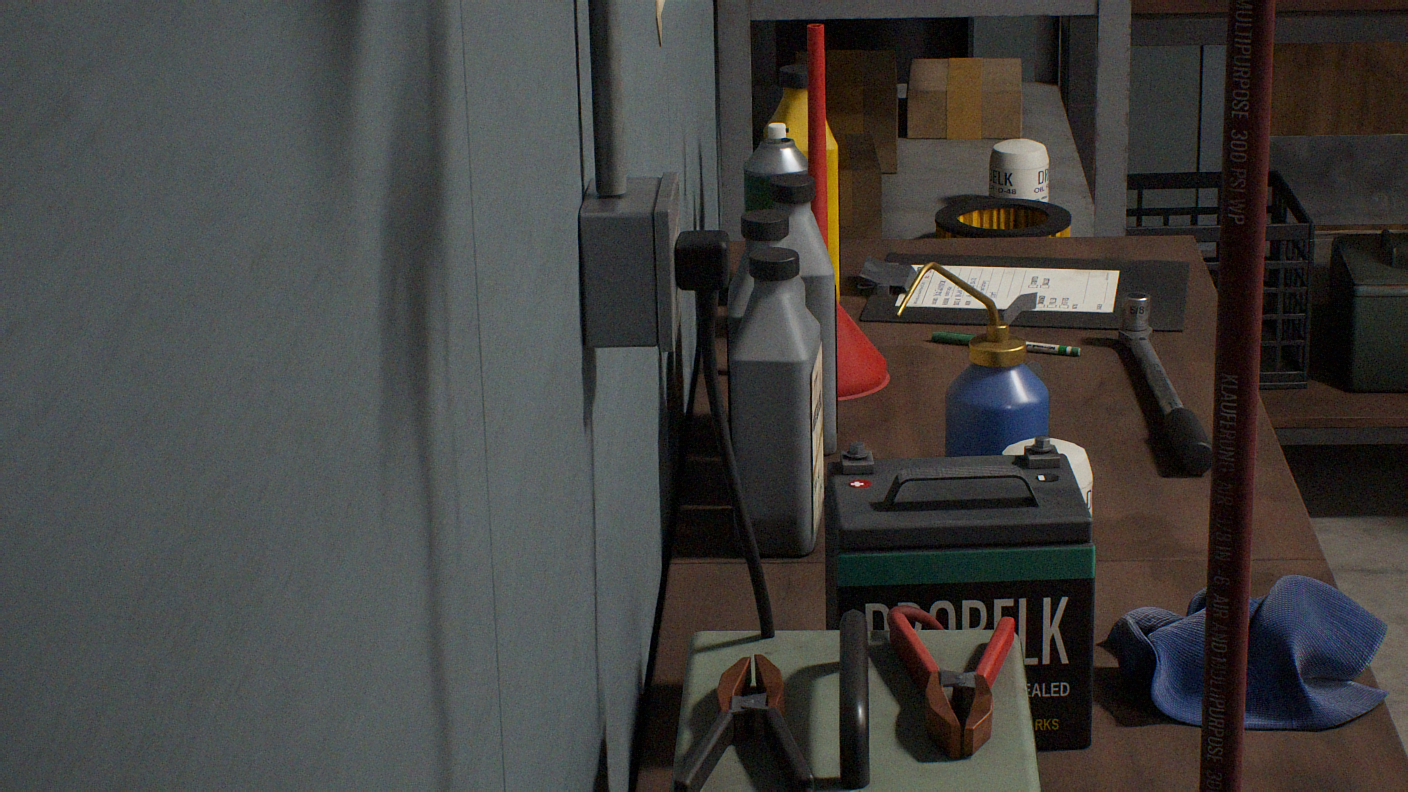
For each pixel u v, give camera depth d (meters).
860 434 2.498
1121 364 2.658
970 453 2.325
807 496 2.221
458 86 1.105
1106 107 3.180
